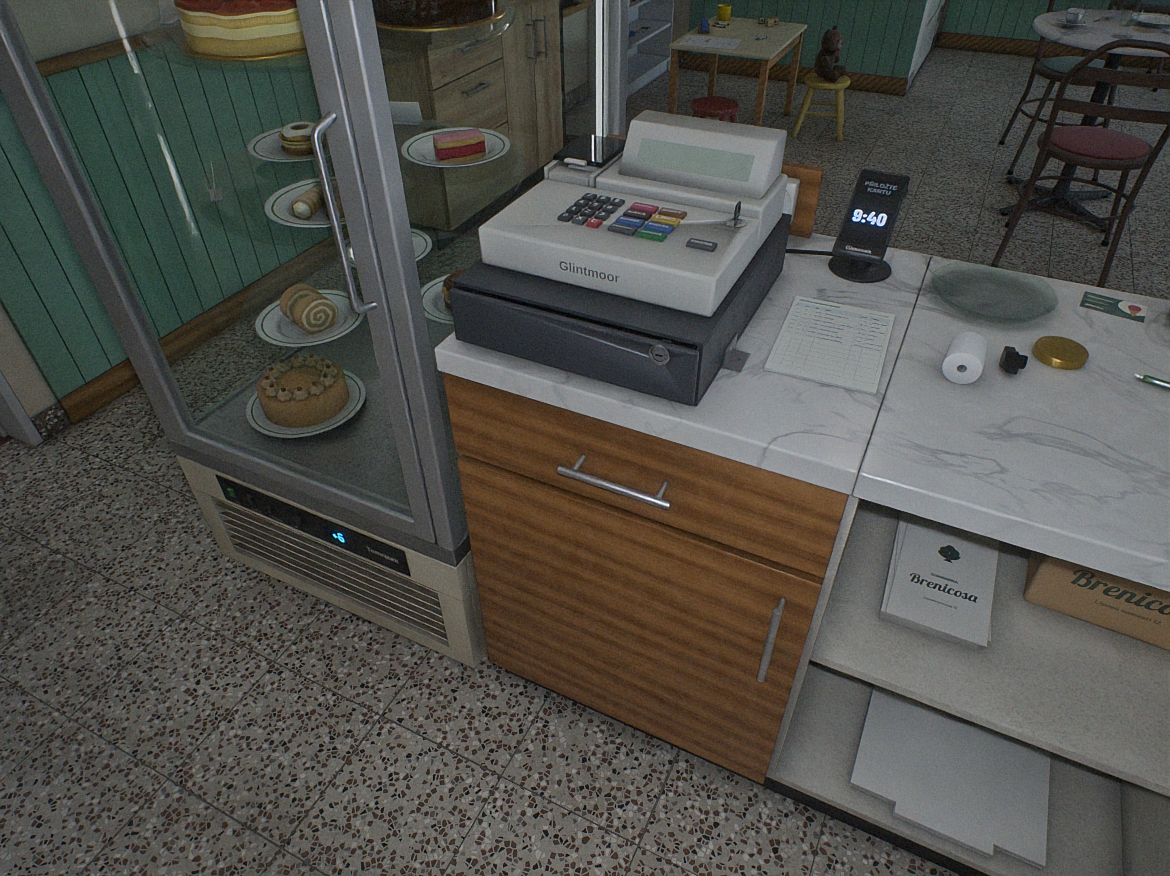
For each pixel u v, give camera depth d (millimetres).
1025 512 842
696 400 977
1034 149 4100
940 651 1199
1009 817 1342
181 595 1897
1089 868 1293
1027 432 944
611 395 1010
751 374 1042
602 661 1417
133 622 1837
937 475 888
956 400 994
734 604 1150
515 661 1569
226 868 1418
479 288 1031
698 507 1062
